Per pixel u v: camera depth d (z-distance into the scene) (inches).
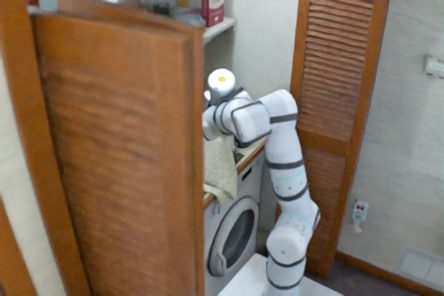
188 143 32.38
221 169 82.28
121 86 31.96
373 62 77.78
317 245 105.64
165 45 28.27
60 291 44.27
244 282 70.89
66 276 43.43
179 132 31.46
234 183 85.18
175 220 36.48
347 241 111.36
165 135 32.18
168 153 32.96
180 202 35.10
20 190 35.95
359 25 75.65
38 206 37.95
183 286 40.96
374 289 108.19
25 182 36.19
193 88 30.73
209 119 64.20
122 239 41.57
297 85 86.88
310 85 86.37
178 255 38.77
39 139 35.32
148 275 42.83
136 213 38.84
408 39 80.14
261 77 102.00
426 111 84.82
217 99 70.31
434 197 92.46
